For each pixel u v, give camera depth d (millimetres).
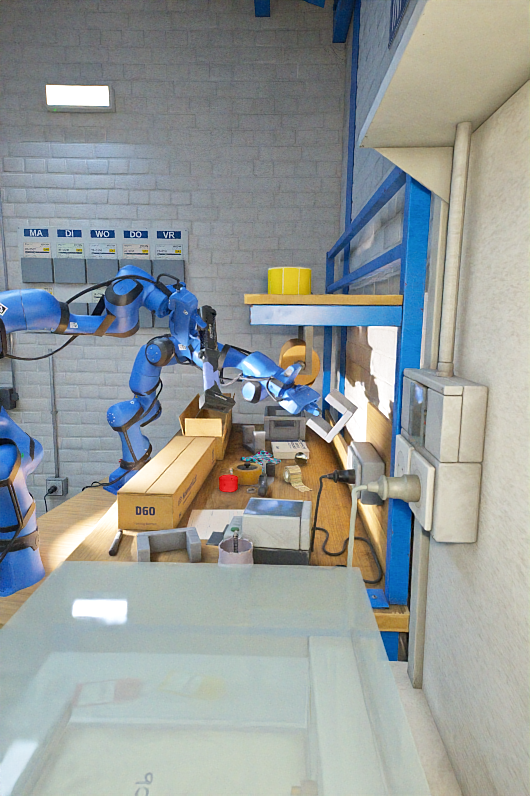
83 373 2929
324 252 2780
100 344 2896
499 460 583
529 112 533
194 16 2622
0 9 2651
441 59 496
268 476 1895
